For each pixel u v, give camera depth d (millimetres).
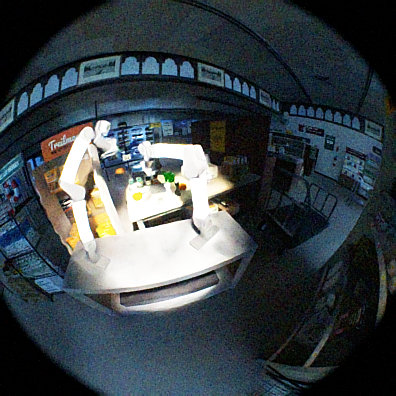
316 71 1062
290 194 2501
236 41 1140
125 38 715
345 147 2686
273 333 477
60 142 485
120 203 2285
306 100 3224
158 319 672
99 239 599
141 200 873
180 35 1016
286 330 458
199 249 585
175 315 720
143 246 592
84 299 357
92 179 775
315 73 1167
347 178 2828
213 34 994
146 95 3087
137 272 455
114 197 2526
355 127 1799
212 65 2311
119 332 484
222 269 985
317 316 328
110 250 542
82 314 484
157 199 821
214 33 958
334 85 1081
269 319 602
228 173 1293
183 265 505
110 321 547
